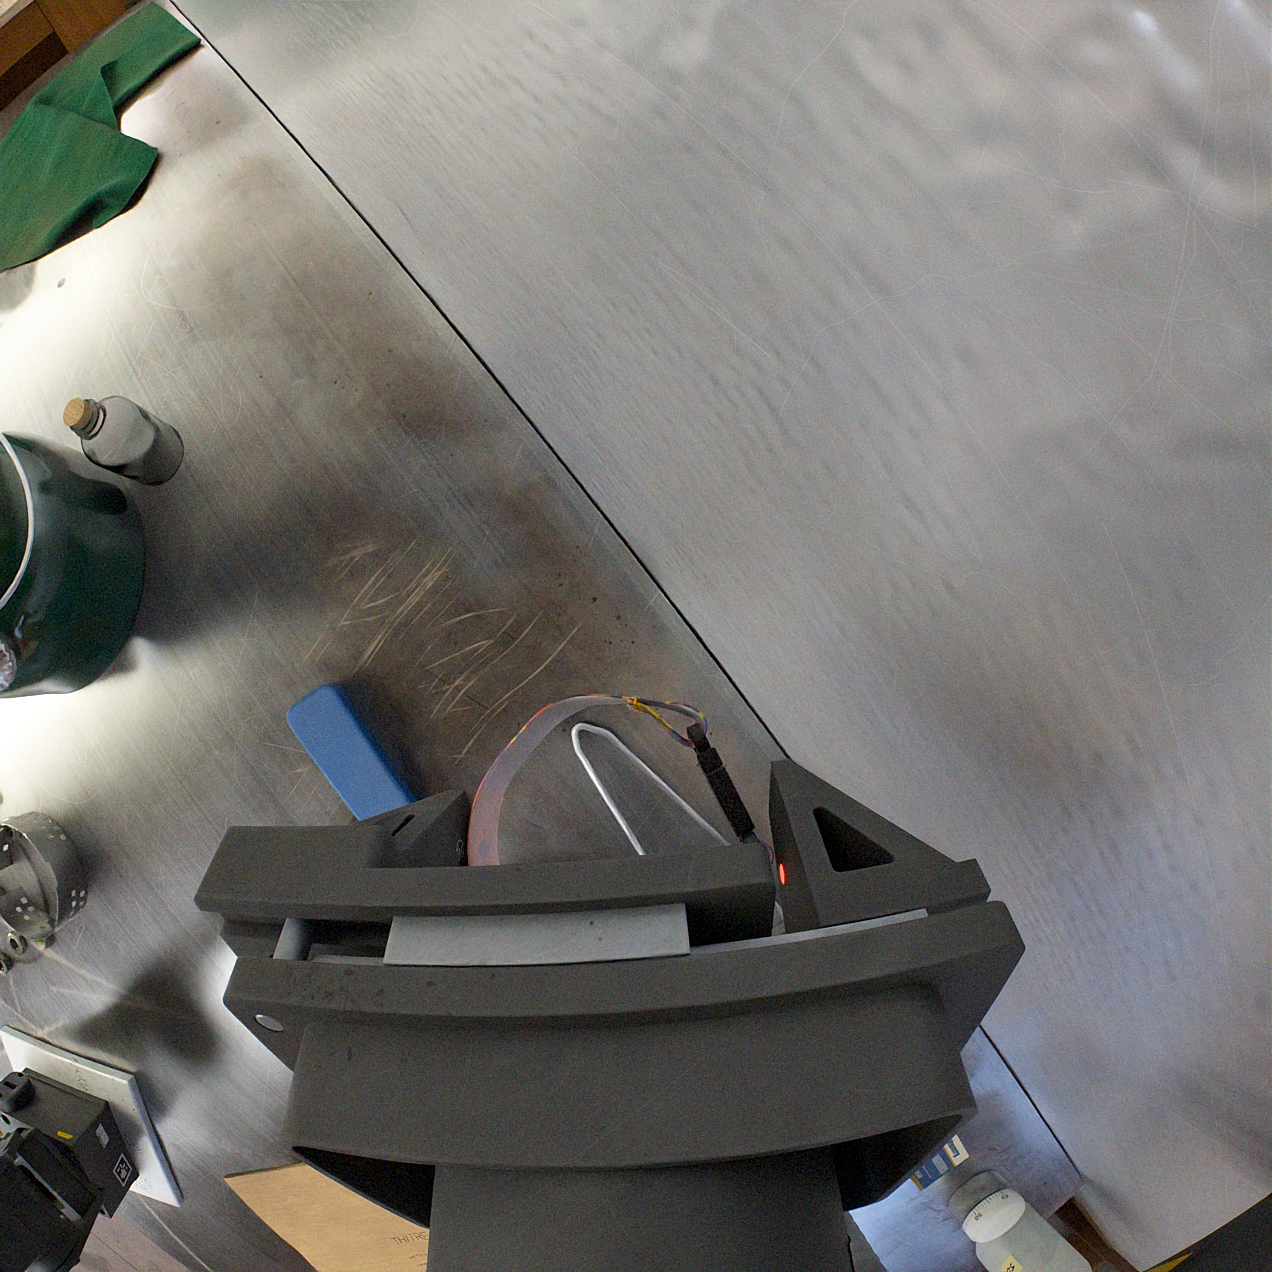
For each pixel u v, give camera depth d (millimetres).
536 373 295
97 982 324
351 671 356
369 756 341
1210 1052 122
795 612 229
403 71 156
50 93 288
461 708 365
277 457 348
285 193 343
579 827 375
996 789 175
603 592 377
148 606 336
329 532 354
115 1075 314
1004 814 180
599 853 377
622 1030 69
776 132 82
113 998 326
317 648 353
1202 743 86
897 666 185
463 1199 58
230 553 344
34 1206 166
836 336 111
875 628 182
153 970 332
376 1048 68
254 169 338
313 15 162
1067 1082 296
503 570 368
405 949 80
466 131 161
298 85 247
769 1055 64
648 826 381
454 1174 62
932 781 217
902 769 237
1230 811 85
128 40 301
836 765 316
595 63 98
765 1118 58
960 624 141
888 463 126
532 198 166
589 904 83
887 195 76
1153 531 75
